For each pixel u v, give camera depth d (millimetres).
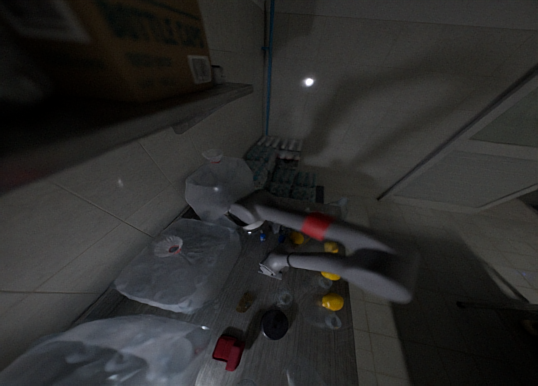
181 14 203
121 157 373
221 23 569
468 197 1690
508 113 1053
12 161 92
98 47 143
